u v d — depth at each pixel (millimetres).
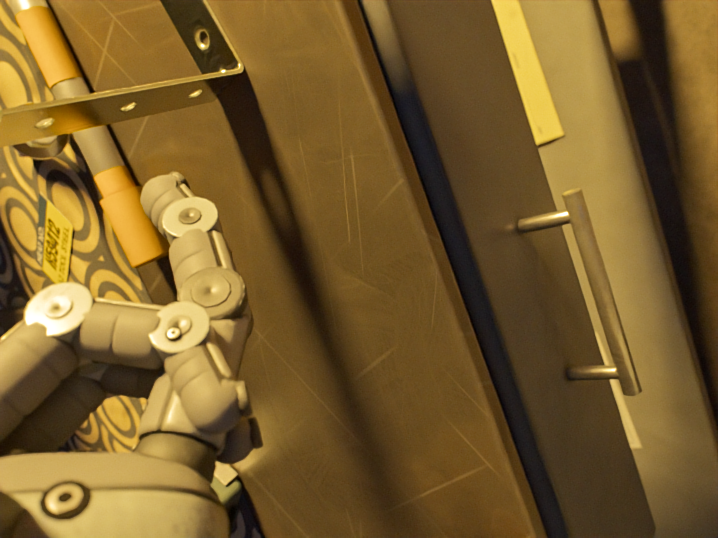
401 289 243
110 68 298
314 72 227
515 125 372
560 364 368
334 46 217
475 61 343
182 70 268
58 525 100
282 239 273
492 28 368
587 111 817
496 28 372
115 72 297
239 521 406
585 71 799
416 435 272
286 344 301
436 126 299
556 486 338
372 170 229
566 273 397
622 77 948
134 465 114
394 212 230
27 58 336
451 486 271
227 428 126
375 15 287
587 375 363
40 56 298
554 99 836
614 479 405
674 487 961
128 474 111
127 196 307
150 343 131
